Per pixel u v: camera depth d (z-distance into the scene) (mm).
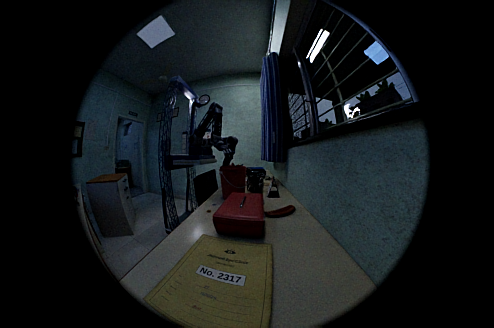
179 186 2237
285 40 546
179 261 158
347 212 211
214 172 1045
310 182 472
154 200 1864
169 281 86
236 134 2126
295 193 663
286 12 221
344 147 247
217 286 115
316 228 310
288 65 865
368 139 153
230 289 112
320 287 85
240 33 908
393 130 74
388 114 71
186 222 353
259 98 2067
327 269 127
